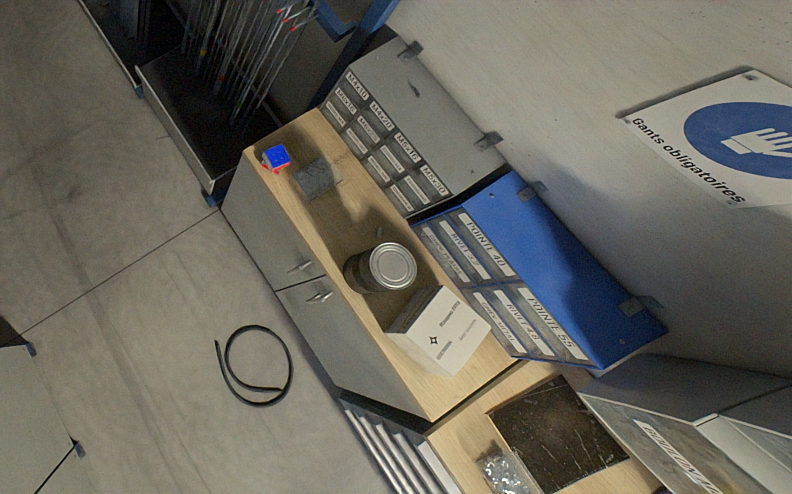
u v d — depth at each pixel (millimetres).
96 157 2404
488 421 1310
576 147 1024
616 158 968
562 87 983
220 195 2305
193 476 2005
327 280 1426
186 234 2290
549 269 1121
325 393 2094
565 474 1278
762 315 952
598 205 1053
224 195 2305
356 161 1478
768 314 945
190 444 2038
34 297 2210
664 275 1027
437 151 1204
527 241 1139
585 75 933
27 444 1546
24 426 1599
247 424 2060
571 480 1275
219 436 2047
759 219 863
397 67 1271
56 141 2429
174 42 2533
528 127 1099
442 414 1279
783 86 756
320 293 1552
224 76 1983
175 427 2056
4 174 2379
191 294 2211
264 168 1472
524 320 1186
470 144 1209
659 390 1047
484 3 1036
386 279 1184
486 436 1301
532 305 1133
